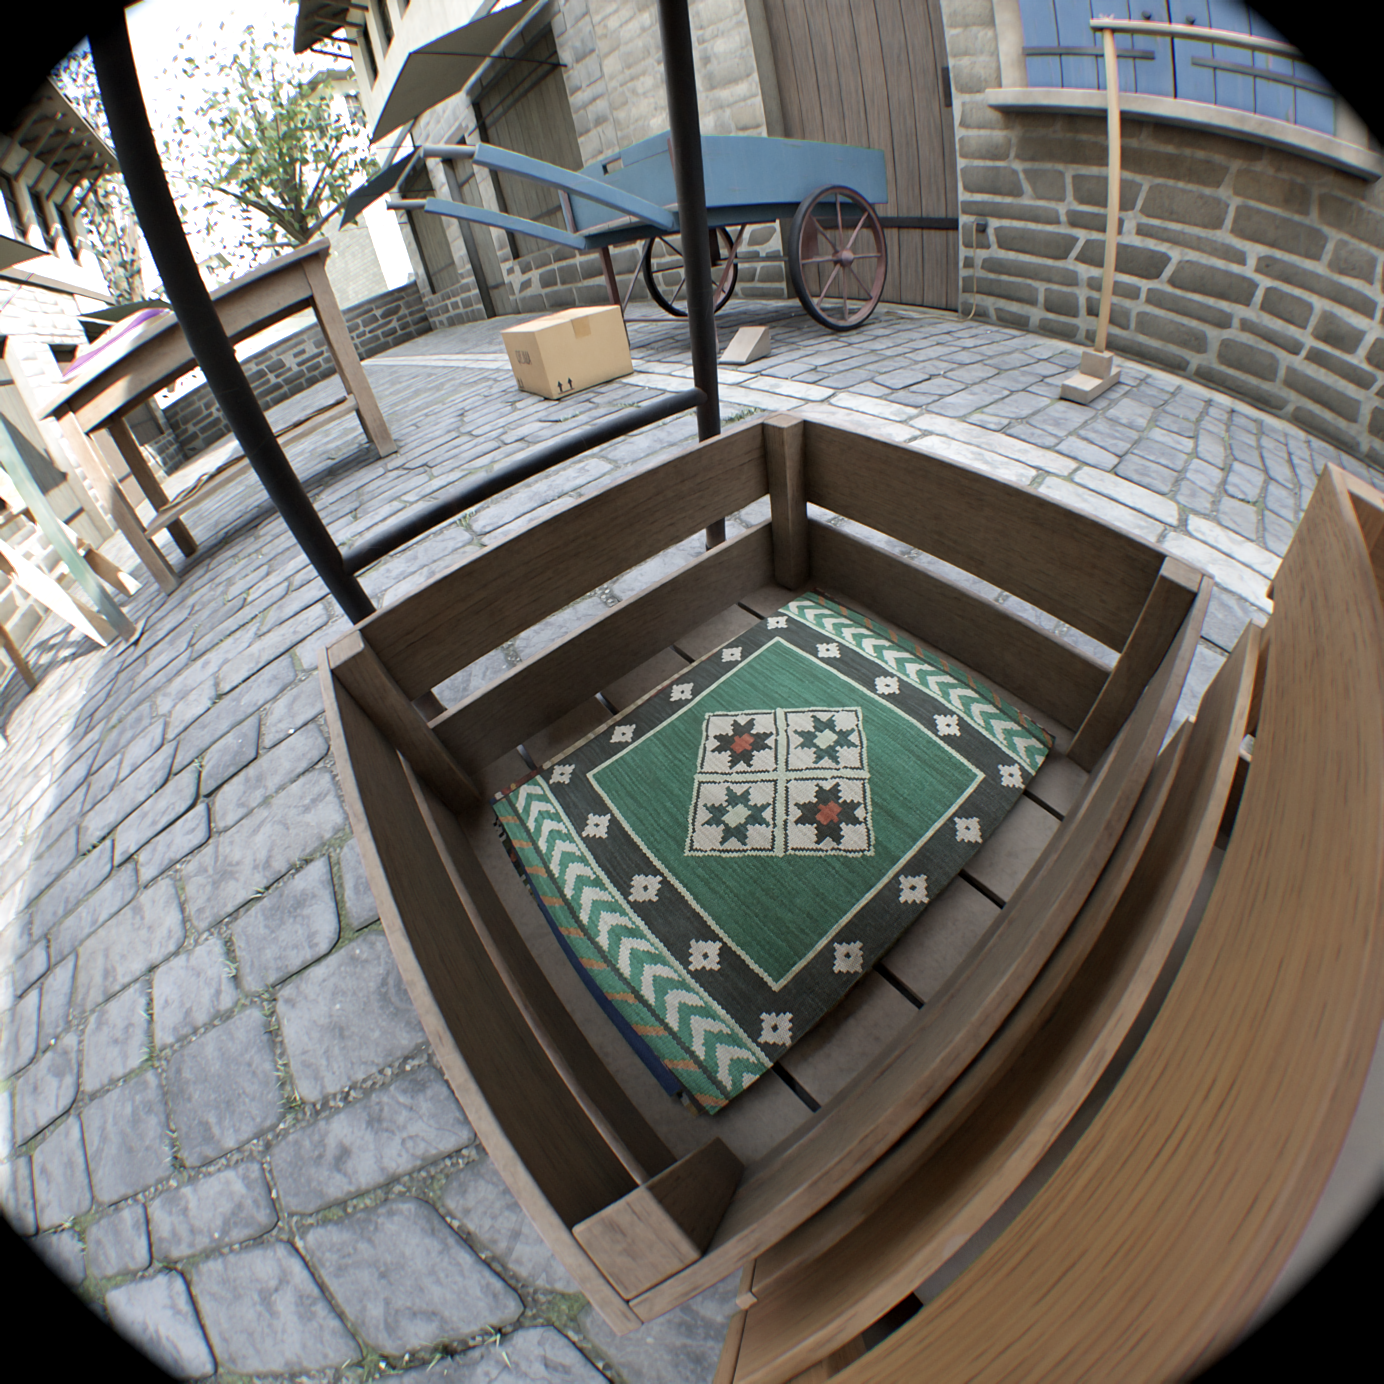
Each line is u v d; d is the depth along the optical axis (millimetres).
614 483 402
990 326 1606
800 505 507
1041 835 330
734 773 391
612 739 440
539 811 399
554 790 412
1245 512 582
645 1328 154
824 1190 96
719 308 2116
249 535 1251
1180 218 807
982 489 344
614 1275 83
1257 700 205
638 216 1112
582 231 1462
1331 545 111
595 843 370
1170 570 235
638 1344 146
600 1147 163
